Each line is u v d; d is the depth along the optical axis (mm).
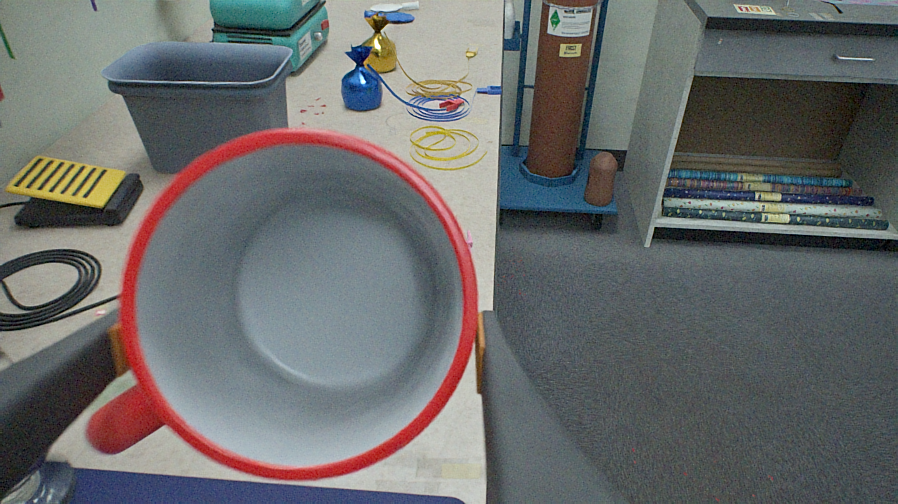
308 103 1007
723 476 1495
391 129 937
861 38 1714
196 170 138
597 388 1707
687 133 2517
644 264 2146
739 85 2380
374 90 972
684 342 1851
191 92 727
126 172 827
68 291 630
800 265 2154
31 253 679
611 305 1977
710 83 2384
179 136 783
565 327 1895
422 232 202
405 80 1089
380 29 1094
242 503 449
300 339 228
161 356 146
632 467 1512
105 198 720
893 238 2127
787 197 2252
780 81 2358
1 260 675
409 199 165
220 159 138
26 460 113
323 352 229
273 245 228
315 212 229
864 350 1834
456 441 499
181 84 721
